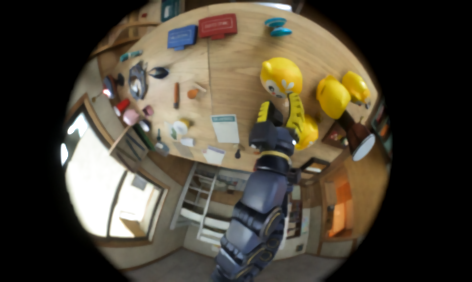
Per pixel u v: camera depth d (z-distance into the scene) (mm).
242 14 67
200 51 175
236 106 309
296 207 1840
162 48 150
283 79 127
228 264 59
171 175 1228
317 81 150
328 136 253
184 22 84
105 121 257
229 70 217
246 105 297
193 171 1793
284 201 319
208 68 220
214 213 2099
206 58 193
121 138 386
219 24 95
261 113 156
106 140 303
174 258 760
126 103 327
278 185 82
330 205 1472
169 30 97
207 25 97
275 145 101
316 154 370
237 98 285
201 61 202
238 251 66
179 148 618
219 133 425
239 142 446
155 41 118
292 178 147
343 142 228
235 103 300
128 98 329
